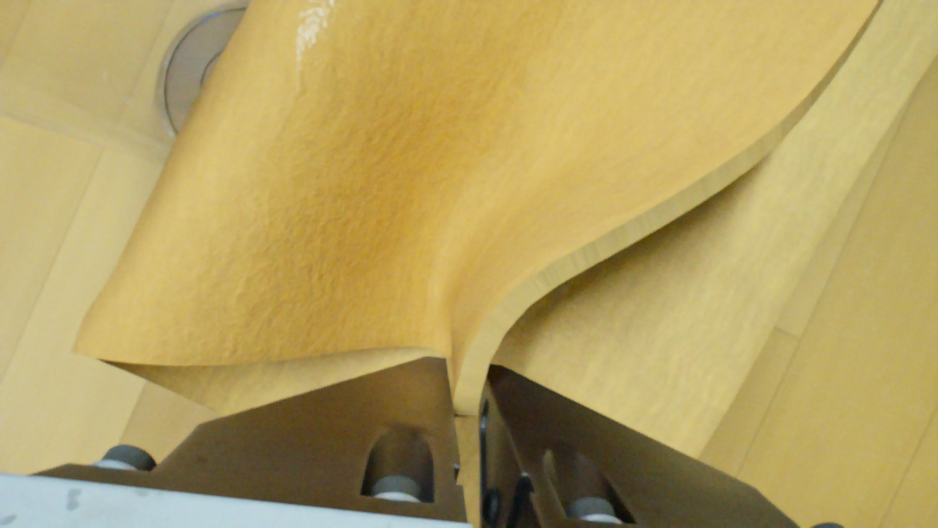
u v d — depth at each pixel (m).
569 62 0.118
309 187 0.102
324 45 0.098
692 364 0.150
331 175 0.104
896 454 0.164
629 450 0.082
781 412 0.166
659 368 0.148
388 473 0.071
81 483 0.051
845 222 0.165
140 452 0.060
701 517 0.065
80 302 0.177
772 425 0.166
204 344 0.096
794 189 0.159
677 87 0.107
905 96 0.161
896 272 0.165
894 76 0.161
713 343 0.151
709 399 0.149
